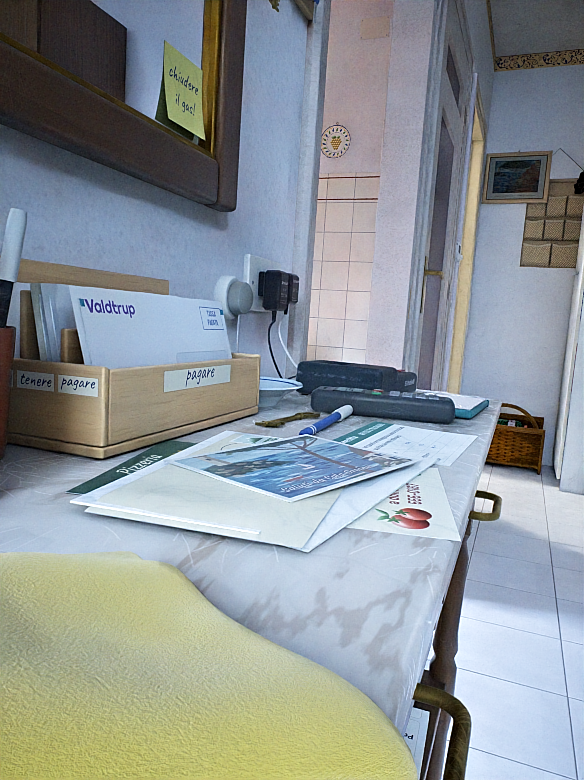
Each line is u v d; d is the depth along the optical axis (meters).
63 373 0.399
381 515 0.321
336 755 0.101
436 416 0.635
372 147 3.050
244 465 0.378
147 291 0.606
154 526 0.283
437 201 2.438
